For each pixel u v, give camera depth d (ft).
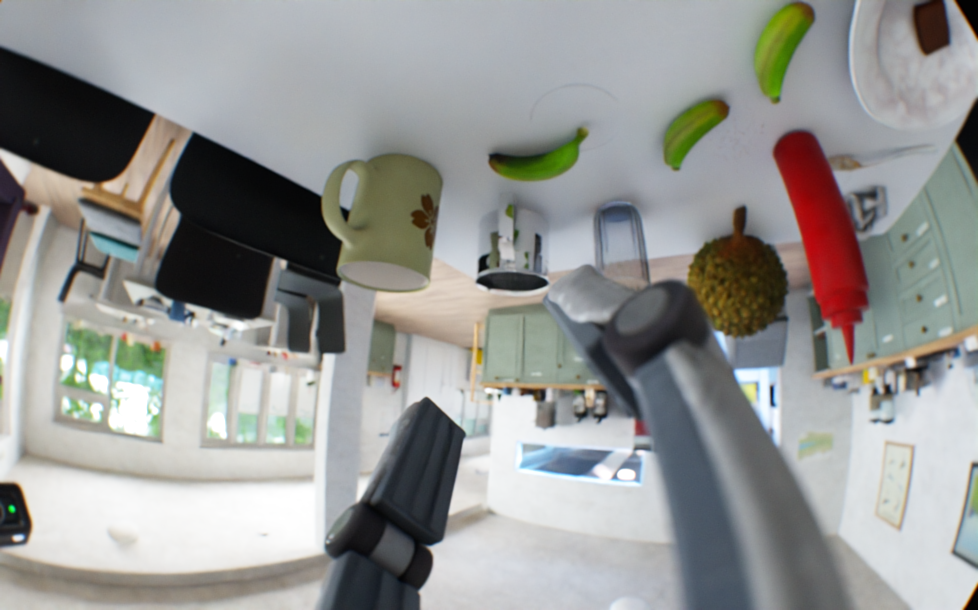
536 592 6.004
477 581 6.524
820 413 6.140
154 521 4.817
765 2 0.294
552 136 0.884
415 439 0.214
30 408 3.357
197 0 0.335
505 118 0.832
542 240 1.319
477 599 5.696
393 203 0.955
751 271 1.023
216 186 1.029
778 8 0.288
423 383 20.039
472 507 11.581
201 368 9.909
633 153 0.897
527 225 1.292
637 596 5.294
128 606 1.785
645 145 0.851
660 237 1.393
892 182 0.506
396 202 0.959
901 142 0.343
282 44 0.543
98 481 4.740
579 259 1.745
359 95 0.749
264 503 8.891
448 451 0.233
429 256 1.037
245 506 8.144
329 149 0.968
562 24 0.521
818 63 0.349
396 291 1.204
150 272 4.855
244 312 3.095
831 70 0.340
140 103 0.556
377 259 0.906
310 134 0.887
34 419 3.429
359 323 8.319
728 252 1.106
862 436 4.581
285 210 1.336
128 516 4.282
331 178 0.822
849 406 5.495
